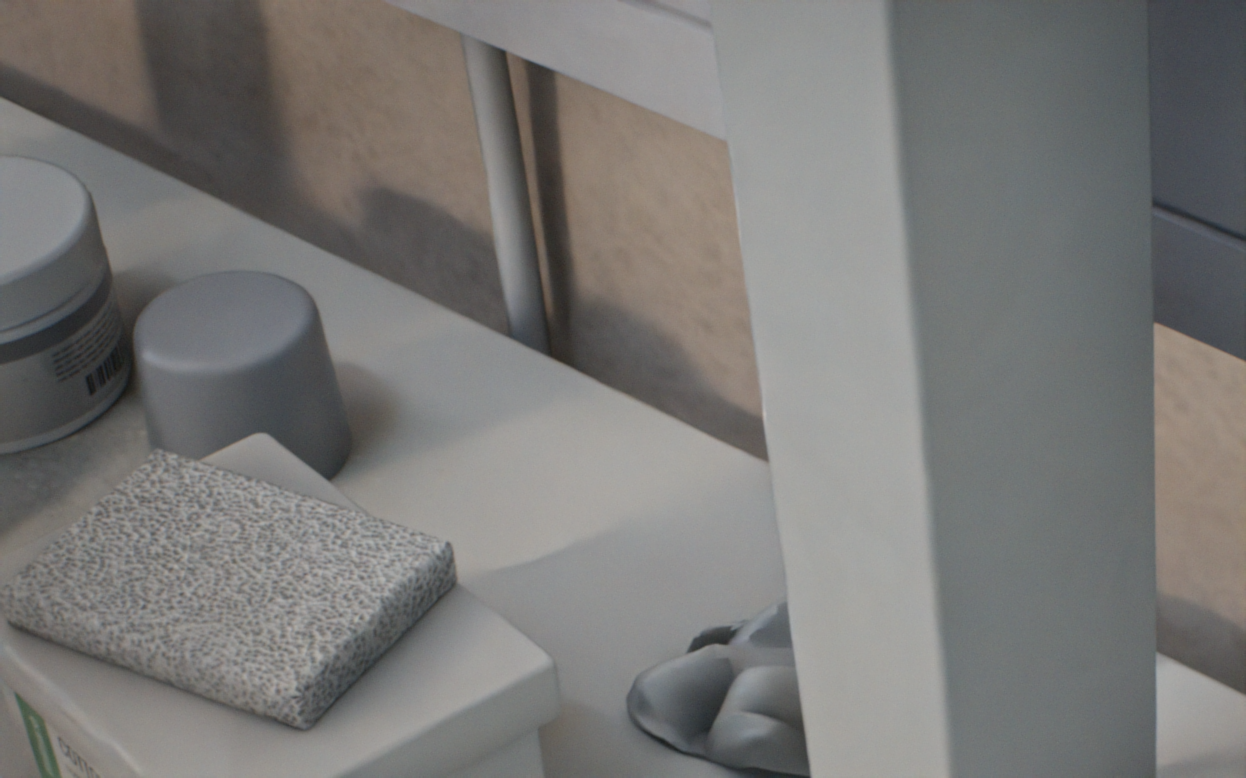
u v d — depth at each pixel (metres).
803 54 0.381
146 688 0.519
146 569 0.527
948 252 0.401
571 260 0.677
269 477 0.559
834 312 0.413
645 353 0.681
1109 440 0.458
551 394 0.656
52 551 0.531
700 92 0.516
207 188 0.757
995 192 0.402
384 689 0.518
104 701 0.517
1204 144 0.450
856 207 0.395
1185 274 0.469
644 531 0.623
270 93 0.713
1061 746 0.496
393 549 0.529
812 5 0.374
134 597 0.521
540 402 0.654
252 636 0.513
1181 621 0.619
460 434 0.647
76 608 0.520
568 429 0.647
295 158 0.723
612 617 0.604
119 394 0.658
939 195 0.393
